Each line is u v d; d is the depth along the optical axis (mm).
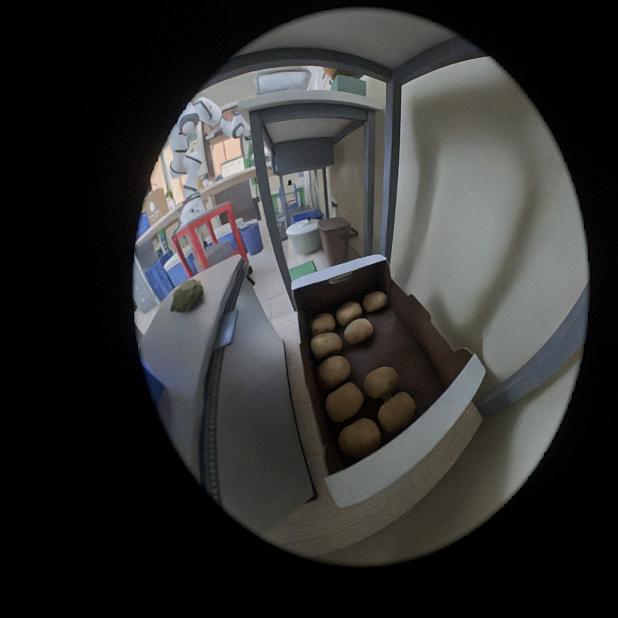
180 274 757
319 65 136
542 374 86
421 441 118
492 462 98
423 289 465
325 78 626
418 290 491
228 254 762
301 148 610
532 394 117
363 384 294
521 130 78
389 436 212
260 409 132
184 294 96
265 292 830
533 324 146
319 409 218
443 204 307
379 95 332
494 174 164
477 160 185
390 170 334
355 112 328
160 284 607
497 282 221
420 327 336
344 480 92
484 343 270
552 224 86
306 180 1770
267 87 174
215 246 707
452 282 345
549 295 111
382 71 173
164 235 1162
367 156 434
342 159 792
